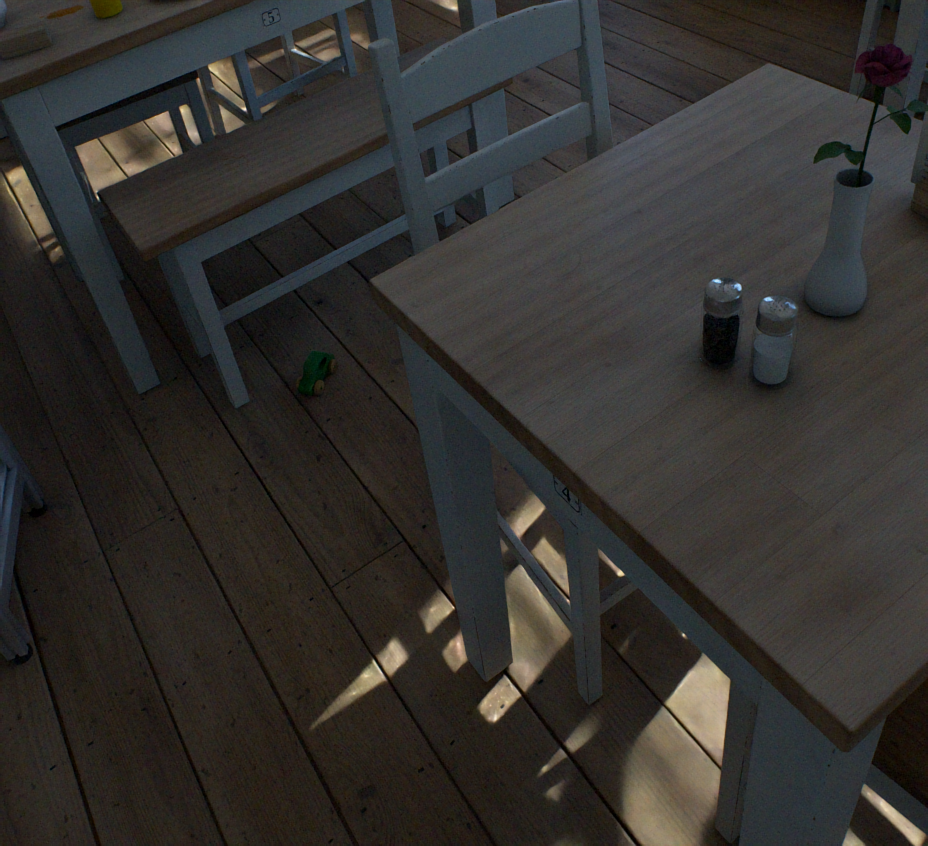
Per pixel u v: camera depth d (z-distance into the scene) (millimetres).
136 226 1864
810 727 696
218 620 1721
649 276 1005
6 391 2320
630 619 1591
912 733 916
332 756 1496
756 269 985
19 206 3038
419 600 1685
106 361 2348
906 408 816
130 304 2515
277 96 2816
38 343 2448
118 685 1653
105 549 1892
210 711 1588
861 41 2560
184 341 2356
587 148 1439
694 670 1506
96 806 1497
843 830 842
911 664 649
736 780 1191
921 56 2321
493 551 1354
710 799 1358
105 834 1461
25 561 1902
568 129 1385
